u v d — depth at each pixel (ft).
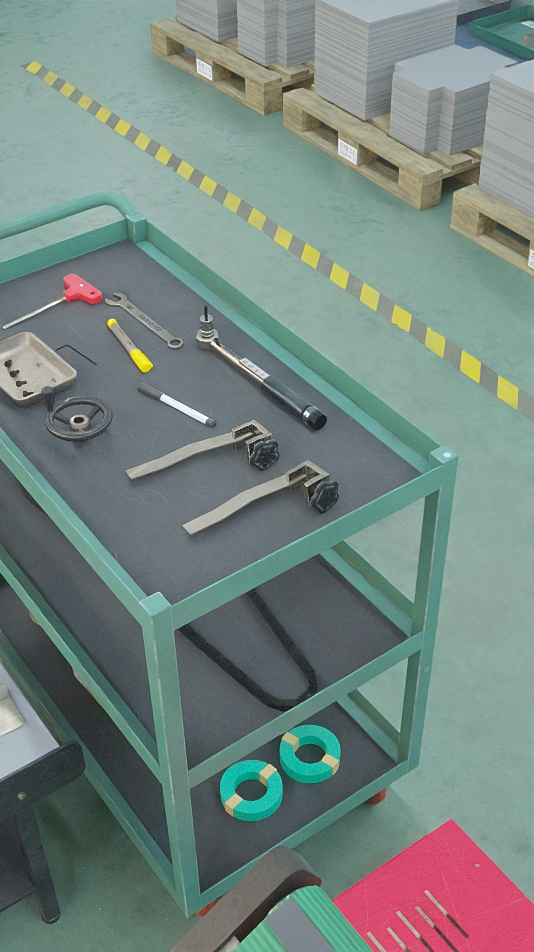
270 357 6.124
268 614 6.237
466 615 8.355
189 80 15.459
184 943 3.350
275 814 6.664
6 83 15.475
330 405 5.814
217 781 6.834
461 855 6.294
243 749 5.588
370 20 12.793
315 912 3.273
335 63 13.523
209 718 5.785
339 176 13.370
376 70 13.181
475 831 7.051
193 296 6.571
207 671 6.007
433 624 6.041
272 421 5.725
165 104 14.898
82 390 5.930
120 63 15.924
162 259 6.877
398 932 5.970
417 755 6.813
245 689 5.918
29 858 6.138
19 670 7.472
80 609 6.336
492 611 8.380
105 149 13.958
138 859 6.936
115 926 6.619
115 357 6.141
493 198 12.072
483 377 10.463
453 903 6.086
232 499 5.241
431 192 12.687
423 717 6.580
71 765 5.870
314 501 5.147
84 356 6.141
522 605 8.420
